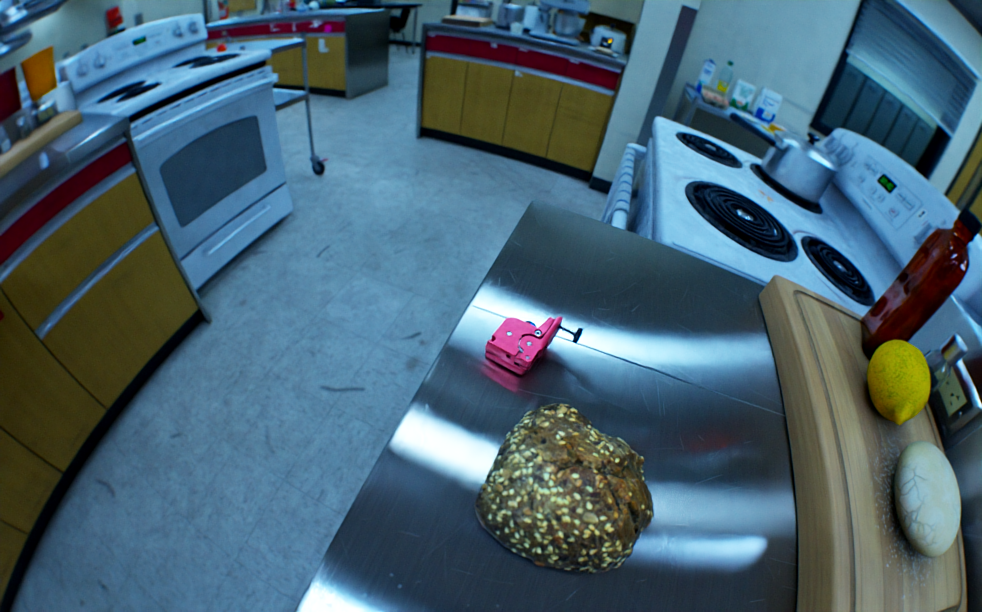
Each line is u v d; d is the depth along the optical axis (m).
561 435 0.225
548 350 0.312
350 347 1.337
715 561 0.199
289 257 1.612
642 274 0.408
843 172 0.695
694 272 0.431
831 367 0.292
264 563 0.765
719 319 0.377
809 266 0.519
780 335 0.345
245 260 1.552
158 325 1.004
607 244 0.437
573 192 2.451
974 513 0.151
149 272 0.914
